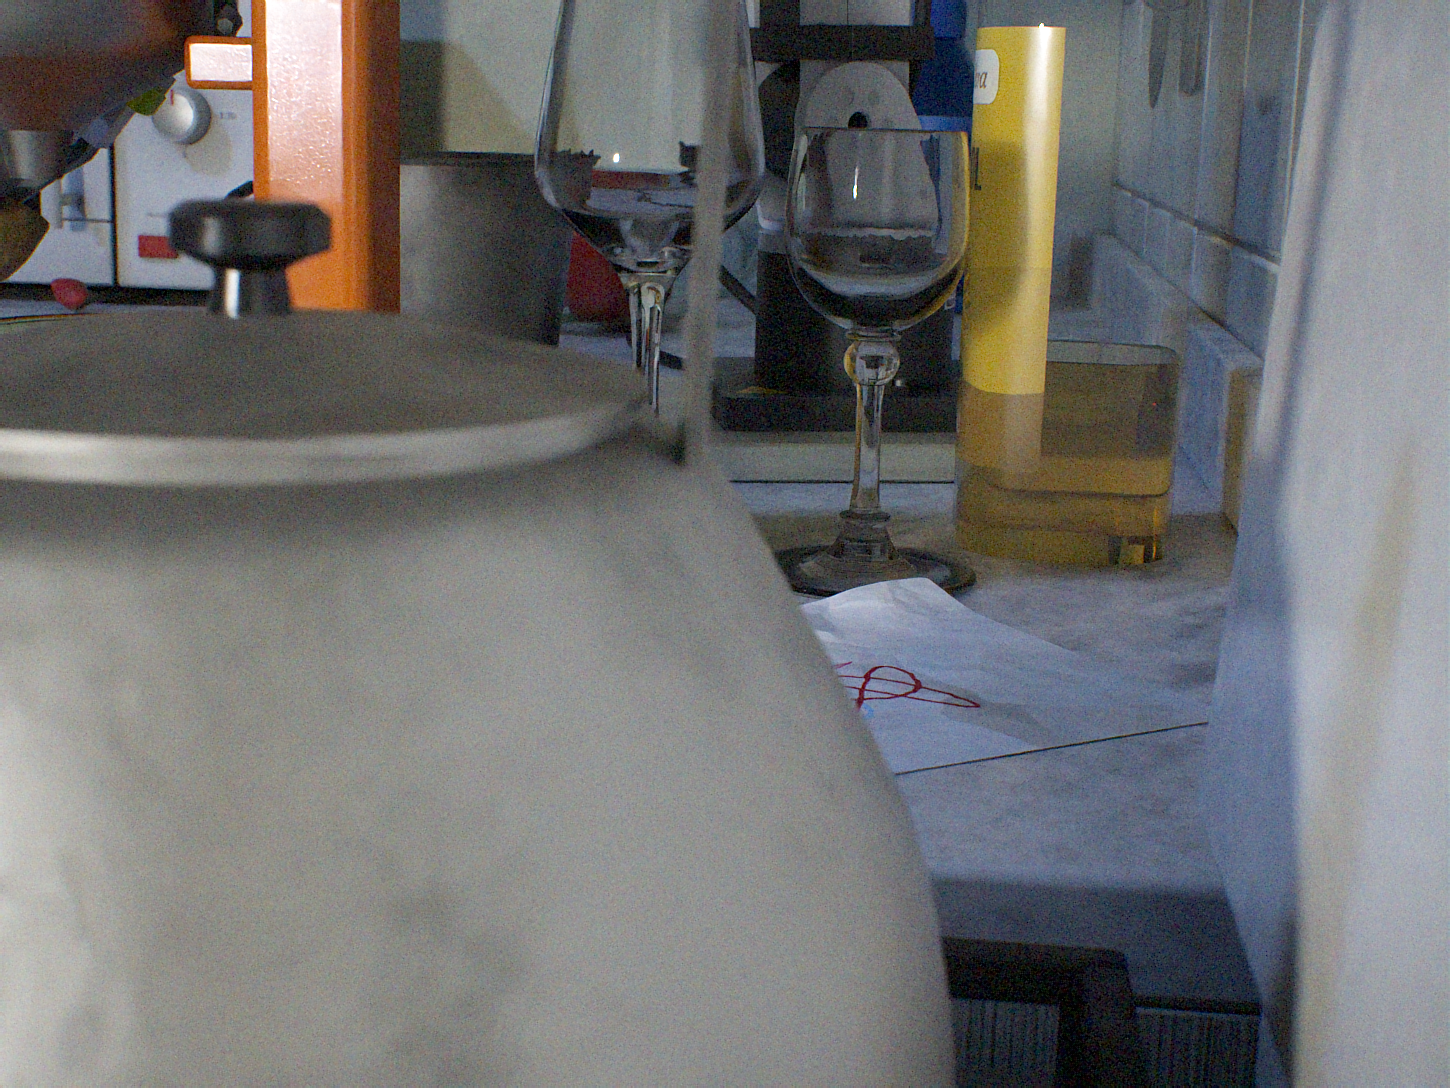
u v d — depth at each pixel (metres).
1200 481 0.883
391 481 0.207
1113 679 0.568
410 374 0.224
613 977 0.193
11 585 0.191
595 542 0.211
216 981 0.180
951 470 0.859
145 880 0.181
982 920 0.428
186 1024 0.178
